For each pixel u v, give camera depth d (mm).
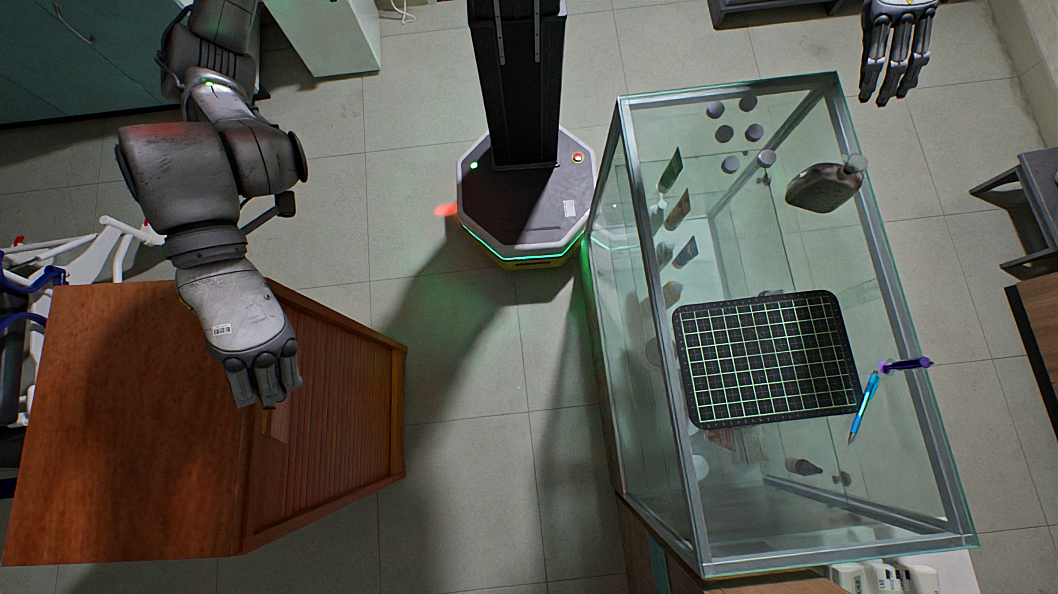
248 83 639
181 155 383
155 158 374
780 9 2116
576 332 1816
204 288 401
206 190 399
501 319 1836
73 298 857
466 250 1904
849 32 2079
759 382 786
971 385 1729
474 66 2097
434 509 1688
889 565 906
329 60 1988
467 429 1747
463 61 2104
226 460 785
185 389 814
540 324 1827
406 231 1930
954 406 1715
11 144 2076
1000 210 1876
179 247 392
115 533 765
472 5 1025
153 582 1661
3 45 1627
